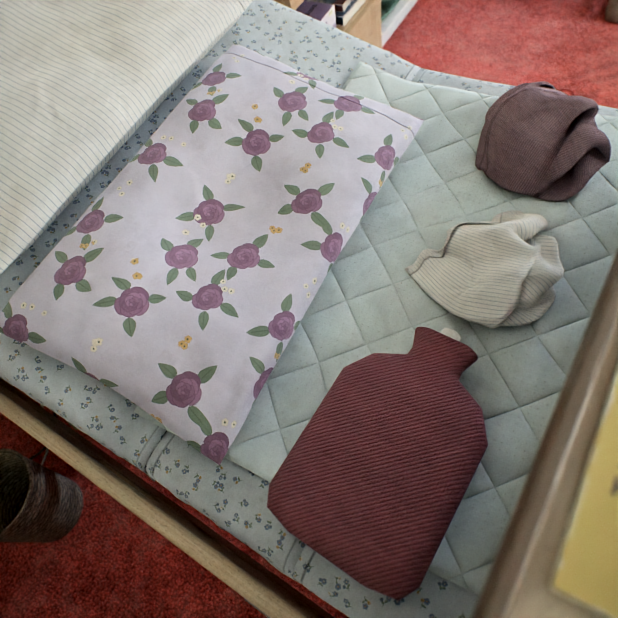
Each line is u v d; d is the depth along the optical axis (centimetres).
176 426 60.6
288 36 96.6
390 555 50.6
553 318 65.1
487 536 54.1
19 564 122.3
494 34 189.2
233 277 66.5
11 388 100.5
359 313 70.5
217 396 60.2
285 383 67.2
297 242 69.1
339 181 72.2
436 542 51.2
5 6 82.0
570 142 71.2
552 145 72.2
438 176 80.3
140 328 63.0
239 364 61.8
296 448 58.1
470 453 54.3
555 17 187.9
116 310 63.8
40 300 65.3
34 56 79.2
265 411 65.7
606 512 23.7
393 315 69.4
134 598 114.0
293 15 98.7
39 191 71.0
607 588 22.2
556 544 24.1
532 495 24.1
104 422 67.5
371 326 69.1
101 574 117.8
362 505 53.4
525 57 180.0
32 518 108.2
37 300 65.3
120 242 67.2
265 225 70.8
